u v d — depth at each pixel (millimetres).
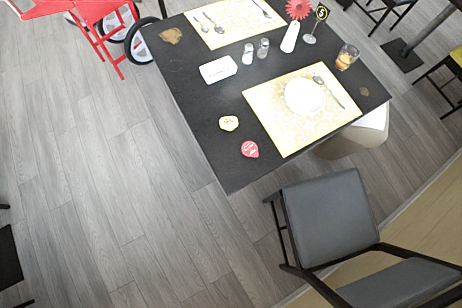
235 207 1337
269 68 770
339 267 1184
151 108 1512
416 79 1830
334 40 854
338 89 760
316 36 852
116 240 1213
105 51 1271
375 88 787
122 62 1632
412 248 907
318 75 758
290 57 797
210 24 821
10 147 1336
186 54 767
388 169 1494
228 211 1326
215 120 686
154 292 1138
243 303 1155
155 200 1312
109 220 1247
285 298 1166
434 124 1673
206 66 720
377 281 608
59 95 1500
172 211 1300
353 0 1897
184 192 1343
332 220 896
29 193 1249
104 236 1214
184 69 743
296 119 703
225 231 1286
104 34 1485
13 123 1397
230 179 630
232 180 630
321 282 713
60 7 884
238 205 1342
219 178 629
